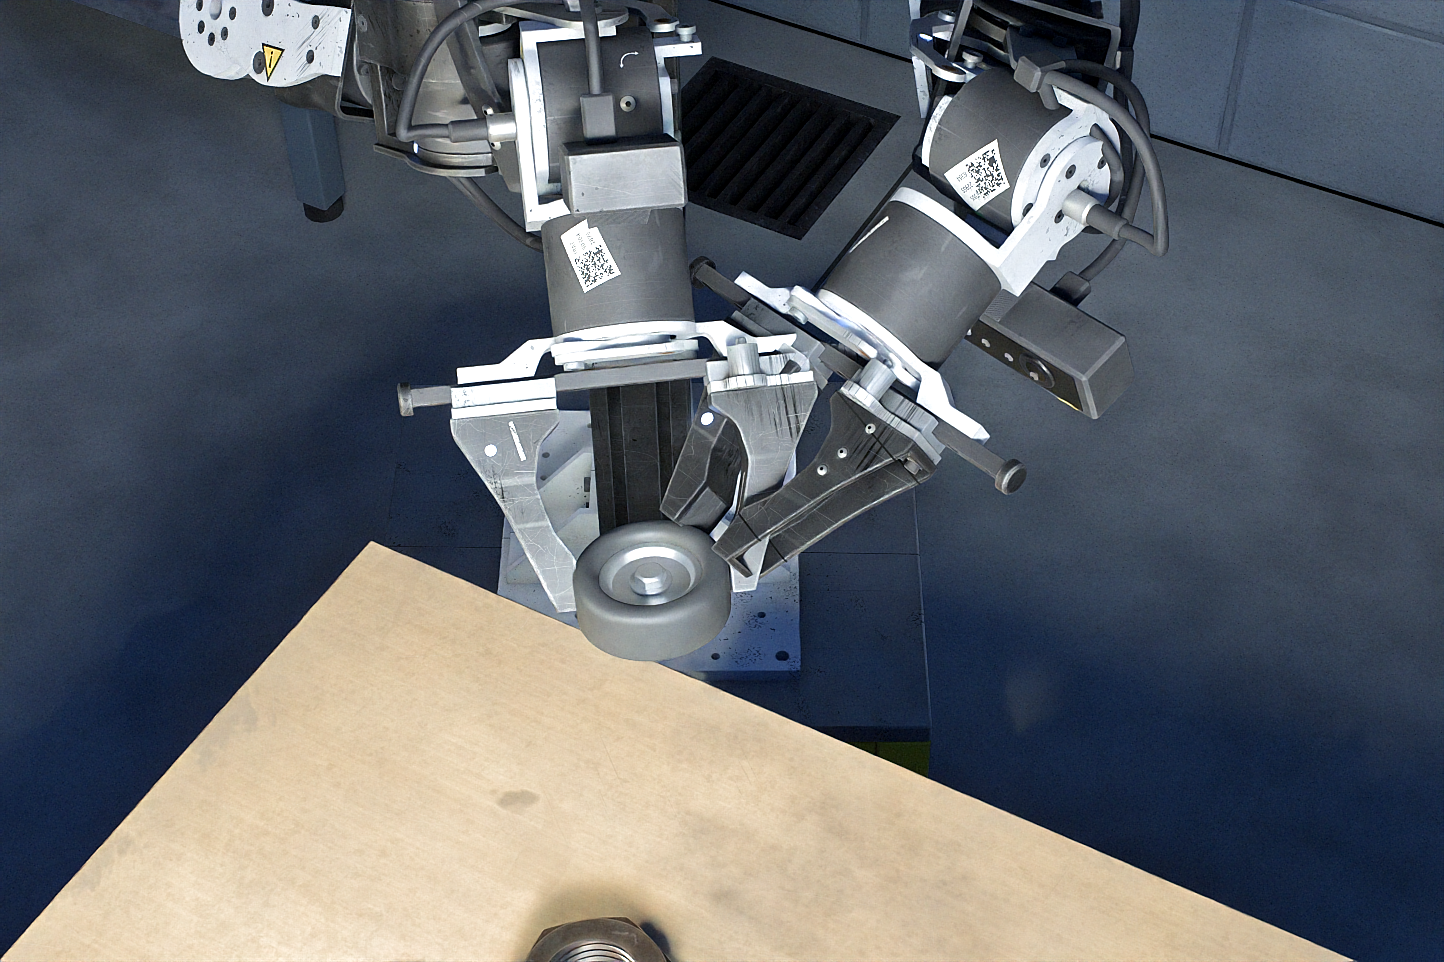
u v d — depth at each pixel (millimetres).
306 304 2463
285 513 2252
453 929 983
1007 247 881
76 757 2051
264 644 2138
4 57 2779
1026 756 2034
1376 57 2426
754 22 2804
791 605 1524
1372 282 2459
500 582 1542
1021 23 939
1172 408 2332
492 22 948
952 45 958
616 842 1013
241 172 2619
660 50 900
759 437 898
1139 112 927
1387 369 2366
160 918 990
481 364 2394
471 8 904
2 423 2345
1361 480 2259
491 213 1075
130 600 2178
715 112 2683
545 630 1097
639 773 1038
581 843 1013
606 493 1477
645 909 989
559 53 887
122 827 1023
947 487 2261
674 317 888
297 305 2462
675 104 1256
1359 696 2075
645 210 874
